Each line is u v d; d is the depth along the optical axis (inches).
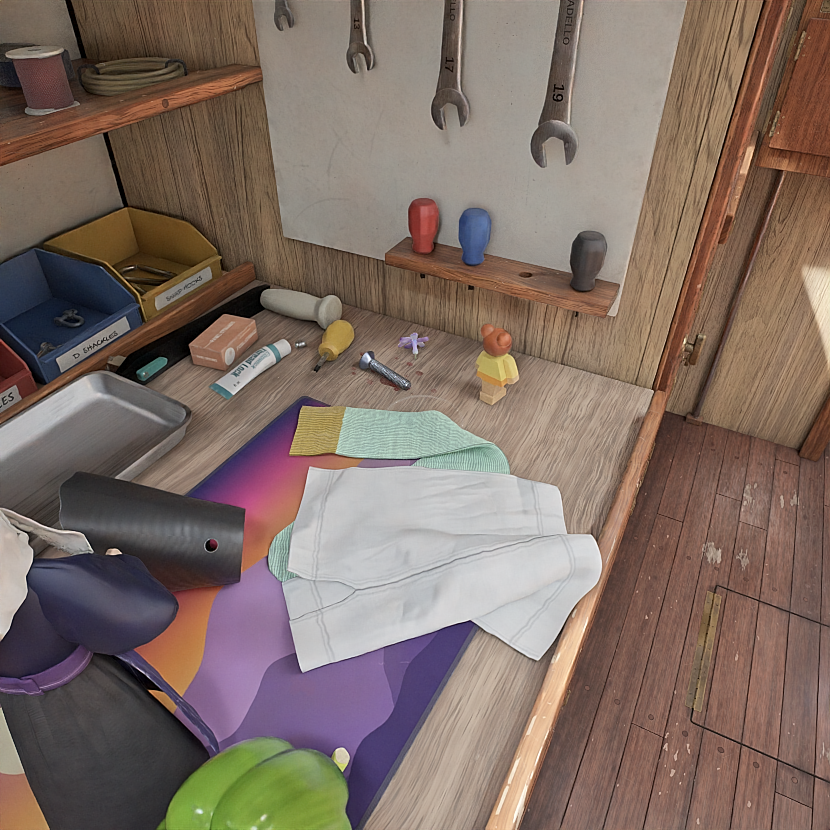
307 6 24.37
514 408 26.09
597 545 19.76
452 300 29.65
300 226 31.00
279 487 22.33
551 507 21.46
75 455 23.75
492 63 22.36
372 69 24.62
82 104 22.06
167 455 23.84
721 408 76.74
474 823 14.22
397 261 26.82
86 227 33.86
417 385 27.32
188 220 35.12
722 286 68.40
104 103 22.12
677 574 60.91
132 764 12.71
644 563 61.96
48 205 32.69
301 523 20.63
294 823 11.05
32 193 31.72
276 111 27.84
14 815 14.07
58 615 10.35
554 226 24.78
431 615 17.61
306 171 28.93
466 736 15.76
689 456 74.01
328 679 16.77
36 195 31.94
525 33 21.28
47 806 12.79
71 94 23.17
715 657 54.12
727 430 77.69
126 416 25.58
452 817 14.32
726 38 18.99
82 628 10.46
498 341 24.11
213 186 32.74
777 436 75.26
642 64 20.16
